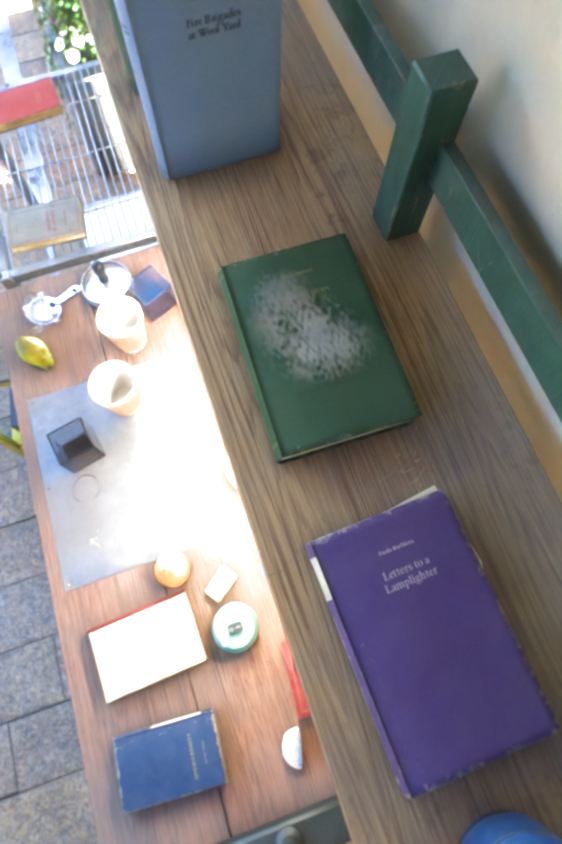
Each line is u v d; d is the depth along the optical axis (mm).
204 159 526
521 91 370
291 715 970
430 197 466
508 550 412
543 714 358
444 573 389
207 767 924
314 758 946
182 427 1154
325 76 580
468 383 459
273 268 473
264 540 419
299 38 600
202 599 1039
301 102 569
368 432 437
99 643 992
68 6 1854
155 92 444
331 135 553
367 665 370
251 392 460
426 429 446
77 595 1045
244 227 517
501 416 448
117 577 1055
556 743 369
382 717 360
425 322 479
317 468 437
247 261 476
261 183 534
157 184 536
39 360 1167
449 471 434
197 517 1090
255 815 920
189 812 923
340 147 547
